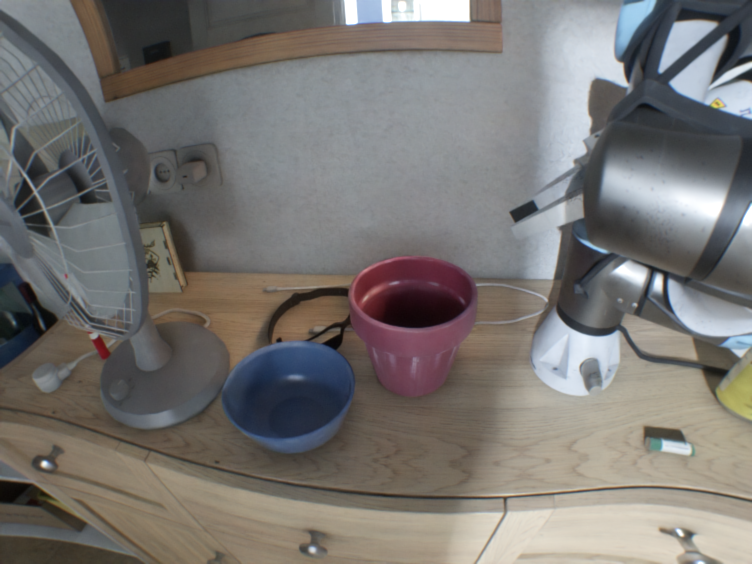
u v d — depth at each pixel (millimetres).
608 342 394
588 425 379
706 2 191
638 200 152
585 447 355
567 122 508
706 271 145
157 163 627
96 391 463
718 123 155
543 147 536
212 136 601
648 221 152
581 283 367
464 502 327
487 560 396
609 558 374
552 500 311
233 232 697
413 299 498
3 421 414
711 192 130
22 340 786
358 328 403
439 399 445
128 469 404
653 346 467
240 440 406
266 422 419
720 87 268
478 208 608
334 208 644
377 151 583
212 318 608
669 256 154
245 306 632
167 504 448
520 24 443
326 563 470
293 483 362
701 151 135
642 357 438
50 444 428
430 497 341
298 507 351
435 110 536
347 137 577
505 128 533
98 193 323
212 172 625
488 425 404
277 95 554
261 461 382
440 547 376
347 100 546
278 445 345
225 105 570
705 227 133
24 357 525
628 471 318
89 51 530
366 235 663
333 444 400
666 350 455
